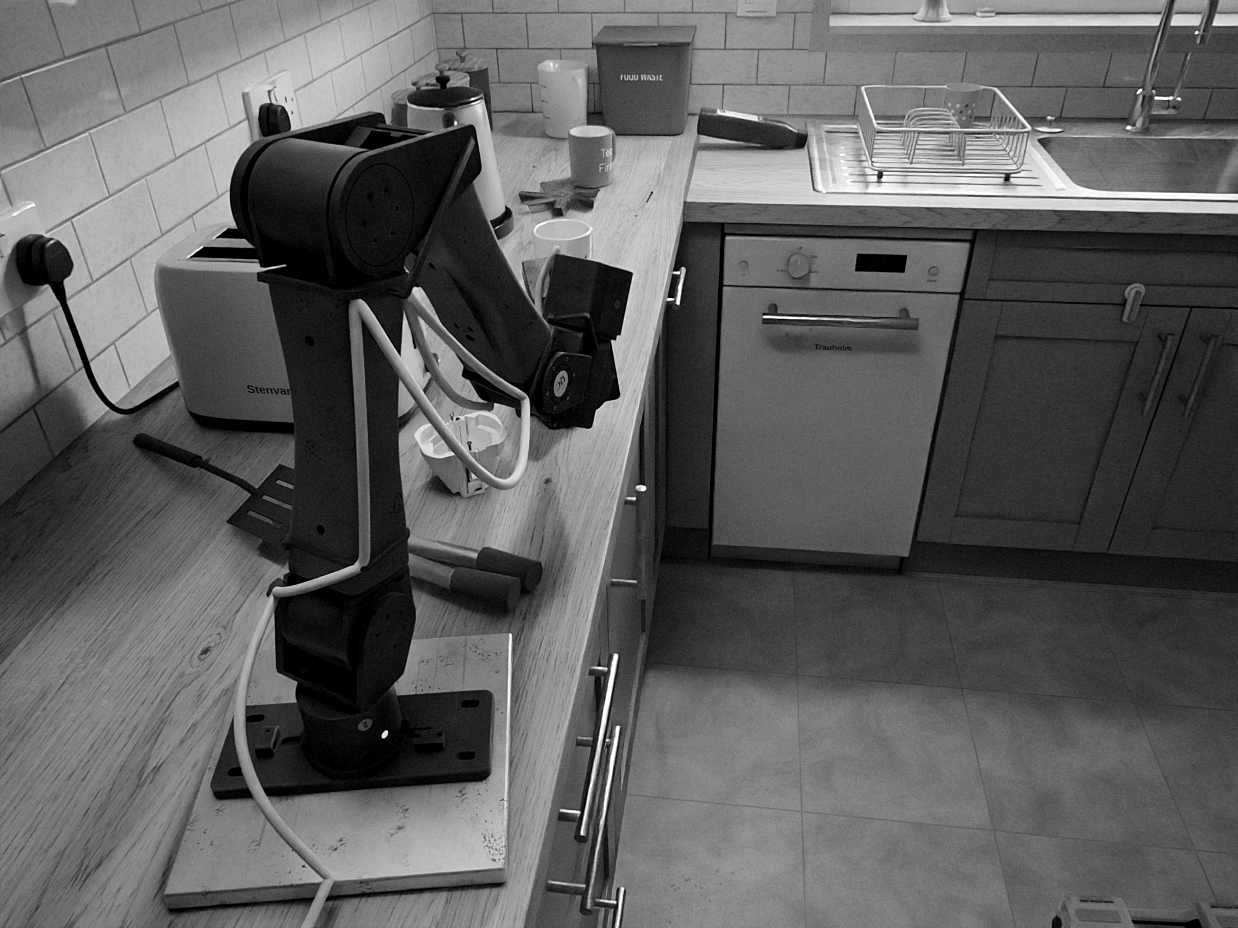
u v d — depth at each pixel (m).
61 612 0.824
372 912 0.589
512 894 0.597
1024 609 2.107
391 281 0.528
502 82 2.224
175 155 1.218
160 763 0.687
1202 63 2.012
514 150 1.983
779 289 1.792
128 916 0.590
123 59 1.107
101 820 0.648
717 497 2.078
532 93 2.229
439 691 0.718
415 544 0.864
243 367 1.018
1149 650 1.996
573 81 2.202
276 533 0.863
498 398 0.735
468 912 0.587
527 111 2.261
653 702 1.907
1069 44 2.032
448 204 0.545
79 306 1.057
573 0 2.105
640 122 2.034
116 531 0.919
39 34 0.975
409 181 0.516
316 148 0.497
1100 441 1.890
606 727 0.844
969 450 1.941
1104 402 1.842
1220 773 1.737
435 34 2.184
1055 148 1.998
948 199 1.669
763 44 2.104
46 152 0.994
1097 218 1.614
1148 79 1.940
